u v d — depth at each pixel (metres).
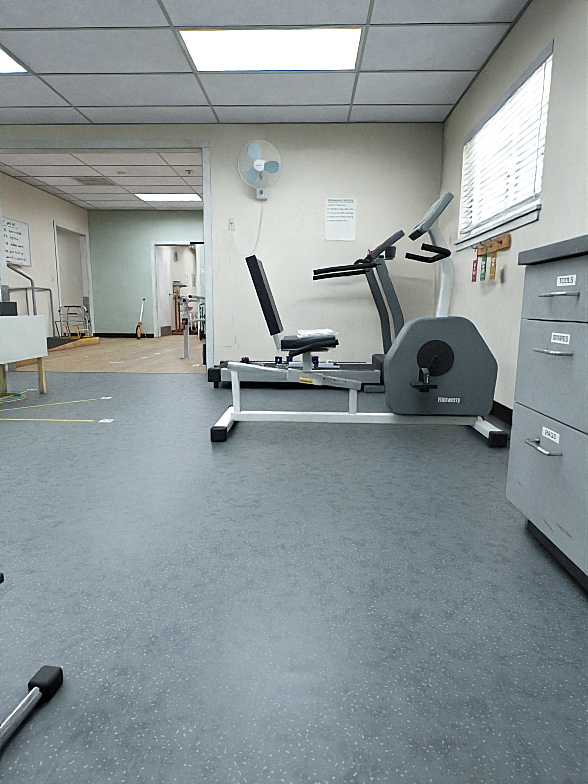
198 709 0.862
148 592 1.213
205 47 3.340
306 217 4.832
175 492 1.869
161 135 4.753
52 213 9.271
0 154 6.835
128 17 2.999
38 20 3.039
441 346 2.663
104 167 7.434
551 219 2.534
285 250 4.893
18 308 8.236
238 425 2.939
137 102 4.248
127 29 3.120
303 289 4.951
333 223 4.823
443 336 2.660
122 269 10.898
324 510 1.714
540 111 2.735
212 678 0.934
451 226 4.344
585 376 1.131
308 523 1.610
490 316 3.372
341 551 1.426
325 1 2.826
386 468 2.171
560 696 0.897
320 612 1.139
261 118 4.582
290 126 4.696
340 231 4.833
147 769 0.749
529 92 2.893
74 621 1.099
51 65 3.607
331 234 4.841
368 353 5.036
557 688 0.916
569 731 0.823
